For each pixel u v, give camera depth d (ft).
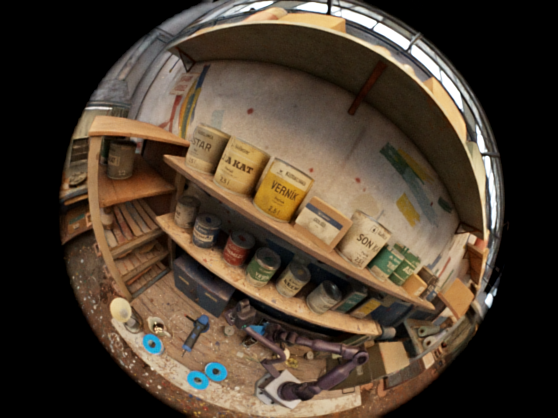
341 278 1.940
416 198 1.399
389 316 2.087
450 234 1.337
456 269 1.414
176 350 0.846
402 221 1.533
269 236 1.929
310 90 1.290
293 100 1.368
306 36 0.531
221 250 1.633
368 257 1.090
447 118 0.377
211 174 1.305
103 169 0.624
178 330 1.202
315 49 0.704
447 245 1.402
